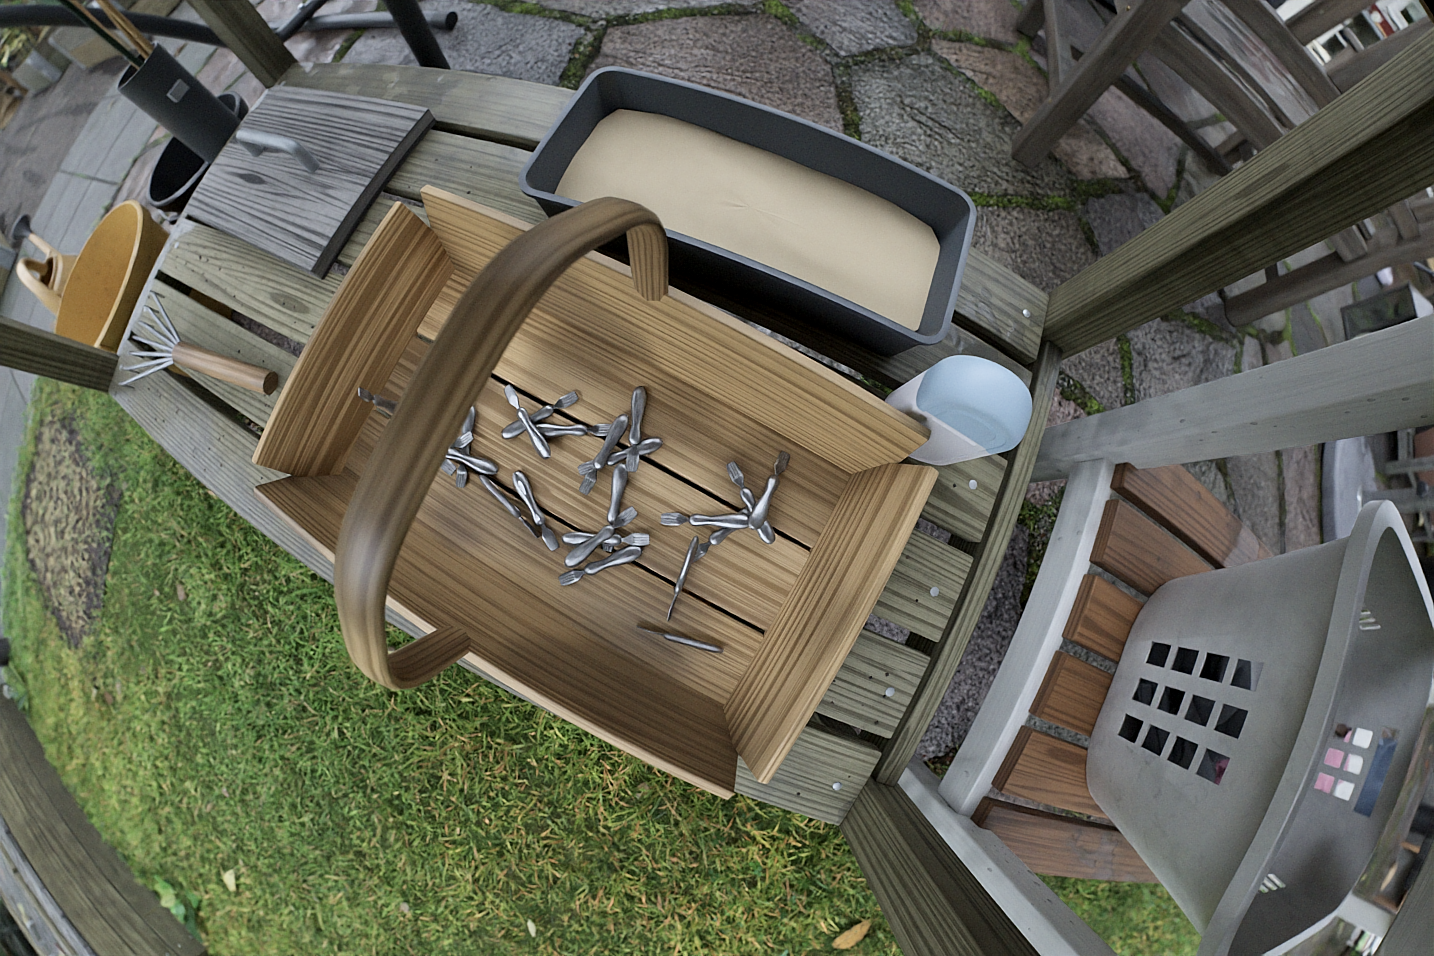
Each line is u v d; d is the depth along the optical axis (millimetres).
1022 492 370
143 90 246
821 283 336
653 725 284
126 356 370
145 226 405
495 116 381
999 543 368
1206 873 155
